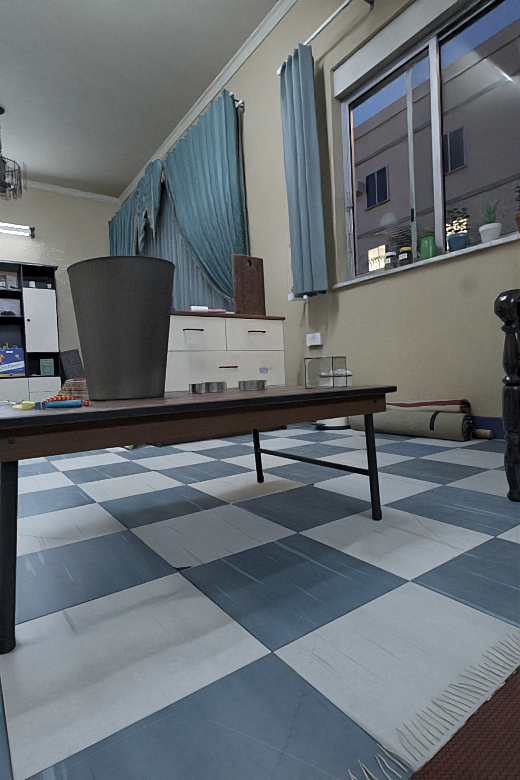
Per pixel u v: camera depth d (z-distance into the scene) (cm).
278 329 276.1
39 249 594.4
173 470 170.9
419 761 39.6
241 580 76.2
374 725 43.8
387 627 60.4
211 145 385.8
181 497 131.4
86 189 616.6
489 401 213.6
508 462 113.0
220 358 251.0
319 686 49.6
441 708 45.4
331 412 92.1
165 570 81.6
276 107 339.1
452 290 226.5
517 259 199.5
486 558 80.6
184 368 237.6
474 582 71.9
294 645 57.3
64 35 342.6
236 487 140.3
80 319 92.0
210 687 50.2
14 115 440.9
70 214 617.9
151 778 39.1
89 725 45.5
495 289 208.4
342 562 81.6
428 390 241.3
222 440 246.2
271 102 344.0
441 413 216.1
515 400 111.2
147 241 561.1
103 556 89.5
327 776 38.5
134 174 578.2
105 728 45.0
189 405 69.7
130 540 97.8
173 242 488.3
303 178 287.9
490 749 40.0
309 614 64.5
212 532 100.5
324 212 301.4
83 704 48.5
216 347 249.4
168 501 127.7
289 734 43.2
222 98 361.5
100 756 41.6
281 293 346.2
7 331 569.8
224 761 40.5
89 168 556.7
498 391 209.8
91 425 63.3
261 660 54.6
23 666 55.5
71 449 61.7
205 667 53.8
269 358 271.8
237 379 257.7
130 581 77.7
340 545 89.7
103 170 563.6
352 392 92.1
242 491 135.1
